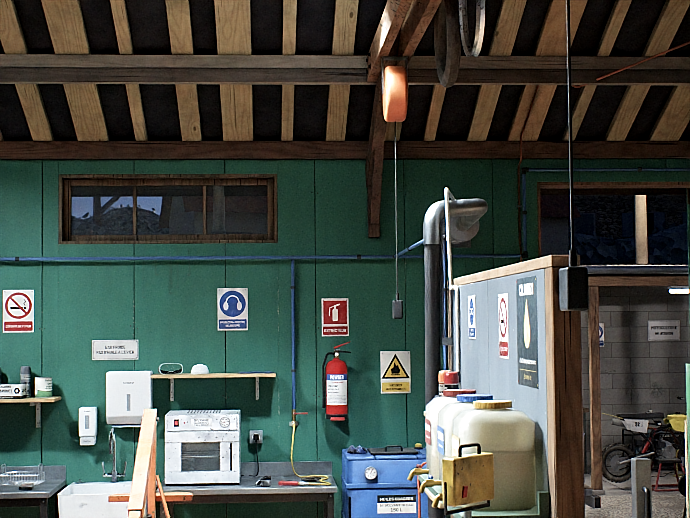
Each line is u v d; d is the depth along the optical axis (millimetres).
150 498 6215
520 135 8281
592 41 7422
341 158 8276
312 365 8223
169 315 8182
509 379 4876
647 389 16057
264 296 8227
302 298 8242
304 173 8287
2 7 6892
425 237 6365
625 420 13759
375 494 7647
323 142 8255
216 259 8220
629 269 13199
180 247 8209
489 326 5308
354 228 8288
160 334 8171
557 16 7136
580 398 4135
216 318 8200
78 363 8128
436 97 7840
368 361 8248
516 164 8380
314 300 8247
